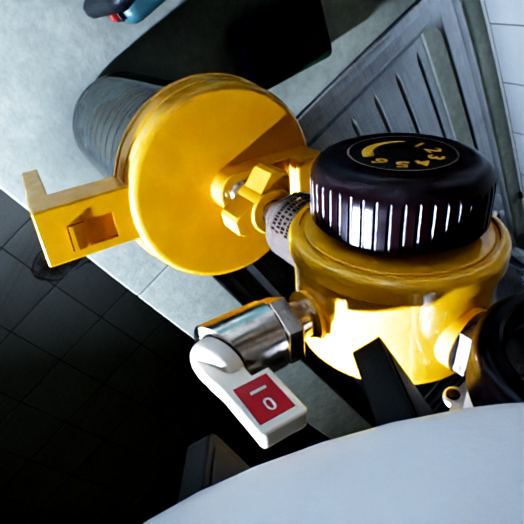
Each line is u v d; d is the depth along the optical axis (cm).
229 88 22.4
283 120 24.8
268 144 24.9
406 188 11.3
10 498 159.5
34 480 162.2
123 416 172.9
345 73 52.0
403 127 61.8
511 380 9.1
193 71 42.9
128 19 35.2
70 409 158.4
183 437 195.7
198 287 53.8
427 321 12.3
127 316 155.7
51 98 37.3
